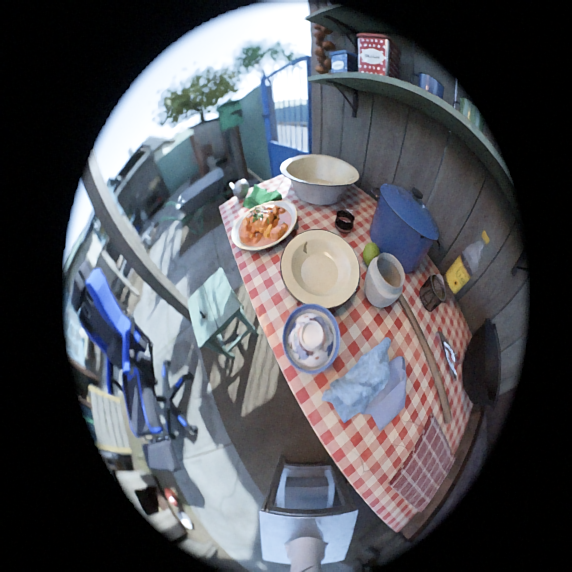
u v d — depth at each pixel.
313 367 0.247
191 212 1.482
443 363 0.236
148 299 1.316
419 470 0.114
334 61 0.151
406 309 0.310
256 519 0.374
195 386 0.893
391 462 0.163
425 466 0.111
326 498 0.380
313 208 0.523
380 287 0.270
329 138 0.585
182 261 1.535
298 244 0.392
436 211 0.302
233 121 0.974
